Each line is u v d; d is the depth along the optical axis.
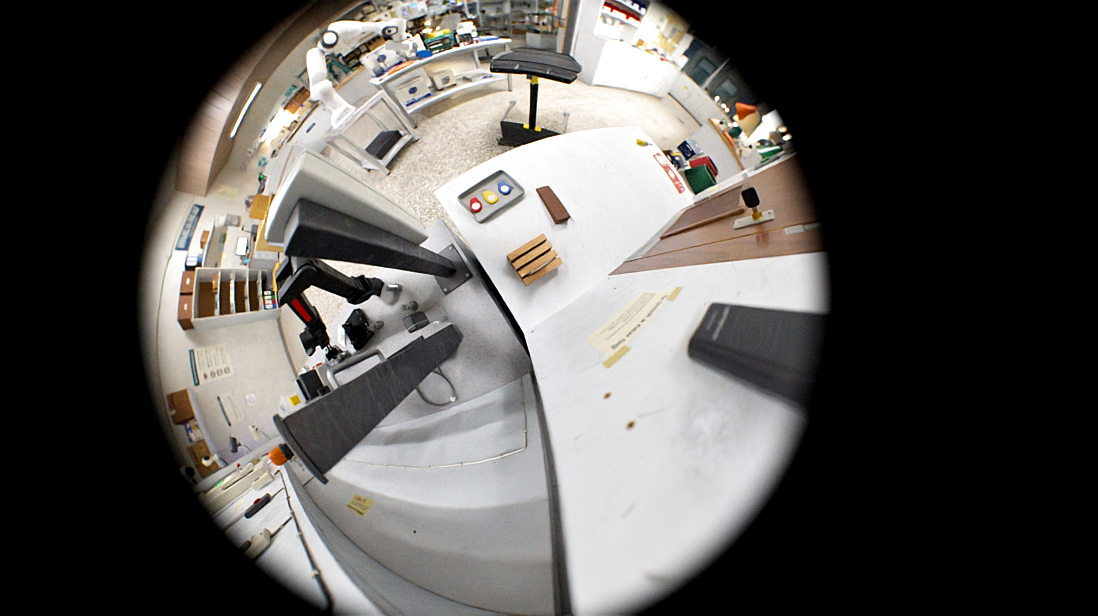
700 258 0.094
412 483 0.216
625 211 0.374
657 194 0.335
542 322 0.419
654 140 0.668
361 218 0.173
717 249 0.061
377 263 0.227
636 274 0.255
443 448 0.339
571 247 0.412
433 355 0.363
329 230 0.112
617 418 0.072
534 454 0.210
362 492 0.166
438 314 0.533
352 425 0.118
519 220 0.426
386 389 0.201
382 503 0.139
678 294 0.109
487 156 1.028
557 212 0.386
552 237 0.417
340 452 0.081
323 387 0.537
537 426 0.280
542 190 0.400
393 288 0.531
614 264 0.396
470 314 0.549
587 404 0.106
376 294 0.571
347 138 0.522
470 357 0.558
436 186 1.093
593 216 0.395
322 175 0.080
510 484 0.163
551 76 0.240
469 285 0.544
